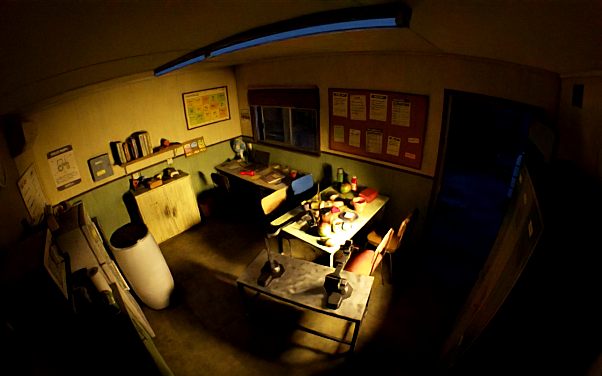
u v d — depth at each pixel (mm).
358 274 2015
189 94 3506
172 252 3233
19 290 585
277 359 1851
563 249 492
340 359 1819
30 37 287
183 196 3511
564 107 1161
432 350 1740
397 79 2335
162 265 2260
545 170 912
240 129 4475
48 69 635
